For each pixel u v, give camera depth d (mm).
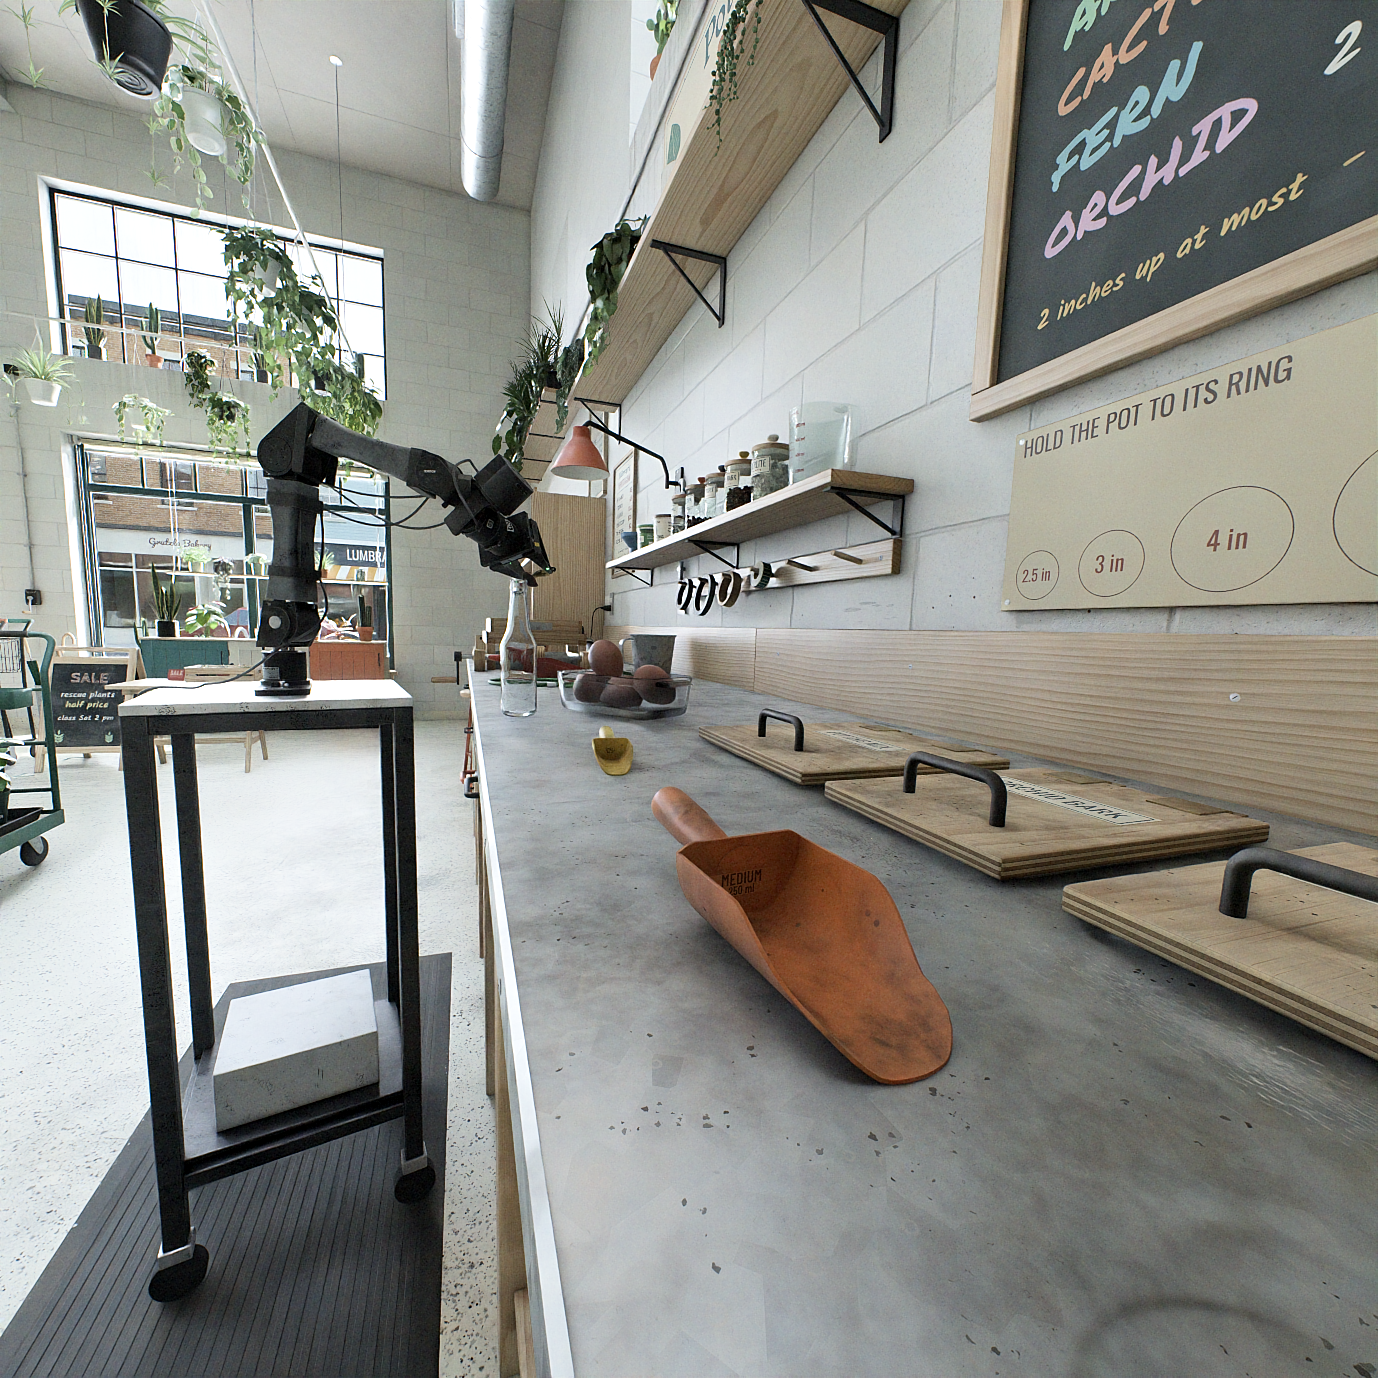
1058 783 557
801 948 285
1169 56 637
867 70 1124
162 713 840
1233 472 590
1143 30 661
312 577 1026
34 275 5134
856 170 1159
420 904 2282
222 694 958
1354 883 252
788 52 1107
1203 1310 136
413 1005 1058
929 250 982
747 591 1610
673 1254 145
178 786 1098
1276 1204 163
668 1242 148
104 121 5164
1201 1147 181
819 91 1185
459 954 1945
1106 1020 240
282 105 5118
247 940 1991
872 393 1122
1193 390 621
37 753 3980
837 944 280
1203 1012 247
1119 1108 195
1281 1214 160
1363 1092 205
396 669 6442
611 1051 214
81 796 3495
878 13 1028
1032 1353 127
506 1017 250
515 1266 836
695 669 1927
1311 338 535
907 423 1035
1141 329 656
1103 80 702
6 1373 838
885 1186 165
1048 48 767
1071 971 275
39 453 5282
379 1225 1061
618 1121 184
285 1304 933
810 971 266
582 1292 136
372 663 5898
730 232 1611
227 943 1969
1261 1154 179
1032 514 798
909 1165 172
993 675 843
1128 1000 254
